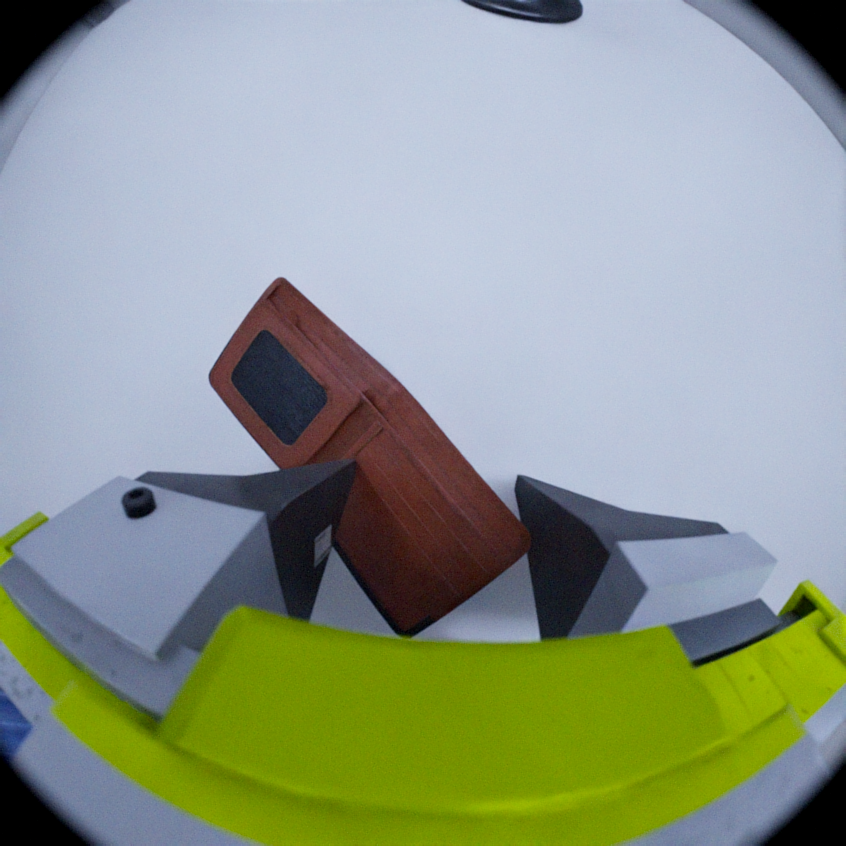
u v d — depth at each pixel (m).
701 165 0.096
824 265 0.096
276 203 0.109
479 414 0.121
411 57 0.094
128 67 0.080
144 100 0.092
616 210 0.106
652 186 0.102
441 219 0.110
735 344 0.112
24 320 0.117
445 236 0.111
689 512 0.125
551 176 0.105
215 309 0.117
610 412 0.119
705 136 0.092
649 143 0.097
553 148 0.102
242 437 0.125
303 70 0.095
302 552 0.060
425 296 0.115
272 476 0.068
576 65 0.090
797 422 0.116
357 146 0.105
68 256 0.111
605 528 0.052
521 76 0.094
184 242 0.112
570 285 0.112
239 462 0.127
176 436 0.126
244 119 0.101
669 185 0.101
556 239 0.110
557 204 0.107
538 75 0.094
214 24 0.079
